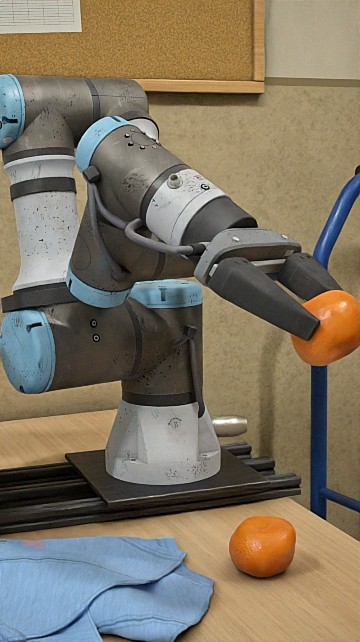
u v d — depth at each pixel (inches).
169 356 42.04
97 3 55.29
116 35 55.96
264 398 63.42
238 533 35.18
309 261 32.88
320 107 62.04
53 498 42.67
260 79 59.45
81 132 41.32
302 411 64.63
